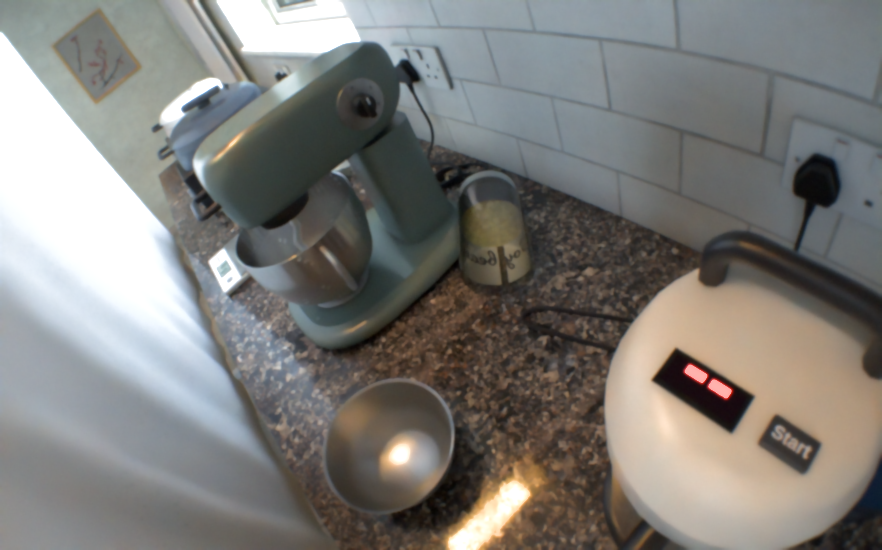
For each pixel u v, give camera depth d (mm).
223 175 493
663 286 545
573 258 633
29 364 287
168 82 2879
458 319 642
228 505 413
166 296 887
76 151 958
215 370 758
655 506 184
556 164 690
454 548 436
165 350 620
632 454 195
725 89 365
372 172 637
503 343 588
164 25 2664
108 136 2770
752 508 142
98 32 2394
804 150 323
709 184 465
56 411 284
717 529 156
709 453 161
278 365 716
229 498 442
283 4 1528
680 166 485
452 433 458
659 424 180
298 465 577
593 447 454
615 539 369
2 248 364
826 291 145
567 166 671
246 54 1555
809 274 151
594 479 431
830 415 143
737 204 447
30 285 366
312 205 737
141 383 449
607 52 454
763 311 187
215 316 874
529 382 537
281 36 1390
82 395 333
